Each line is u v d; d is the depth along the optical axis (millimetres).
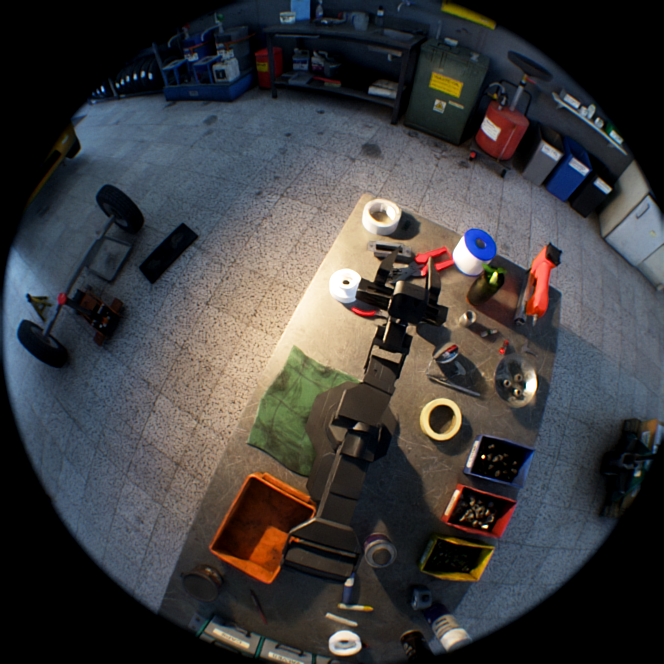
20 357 1472
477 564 557
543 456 1464
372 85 2282
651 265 1837
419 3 1365
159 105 2580
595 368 1663
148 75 2251
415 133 2328
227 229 1882
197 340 1628
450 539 580
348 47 2114
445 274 866
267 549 594
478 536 618
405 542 618
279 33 1694
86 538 1096
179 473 1372
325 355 773
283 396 733
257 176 2054
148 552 1162
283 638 487
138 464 1359
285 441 697
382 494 663
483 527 608
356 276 783
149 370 1551
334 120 2340
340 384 739
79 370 1507
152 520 1249
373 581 576
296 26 1643
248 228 1887
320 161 2124
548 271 723
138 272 1761
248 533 606
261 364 1603
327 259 864
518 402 725
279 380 745
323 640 491
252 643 427
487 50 1563
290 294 1742
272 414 717
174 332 1636
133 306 1678
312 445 697
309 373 755
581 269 1946
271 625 504
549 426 1527
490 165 2257
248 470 668
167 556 1175
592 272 1950
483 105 2158
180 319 1664
